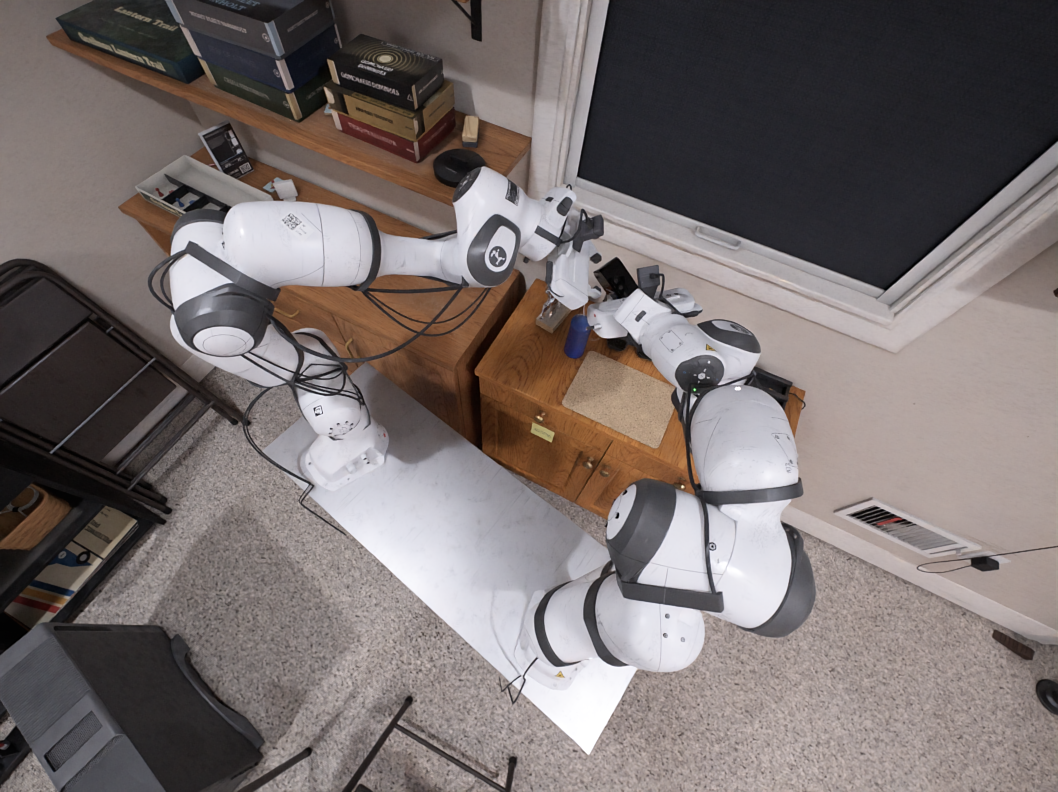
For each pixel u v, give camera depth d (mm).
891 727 1578
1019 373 963
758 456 444
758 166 908
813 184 887
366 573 1734
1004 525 1338
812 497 1688
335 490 1153
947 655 1692
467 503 1160
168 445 1748
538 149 1056
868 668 1660
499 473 1201
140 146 1484
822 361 1177
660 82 871
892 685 1638
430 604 1046
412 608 1685
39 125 1248
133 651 1379
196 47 1000
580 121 993
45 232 1361
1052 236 743
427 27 968
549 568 1095
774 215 969
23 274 1311
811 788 1488
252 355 714
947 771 1526
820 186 884
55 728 1085
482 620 1035
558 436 1376
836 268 997
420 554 1096
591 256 894
